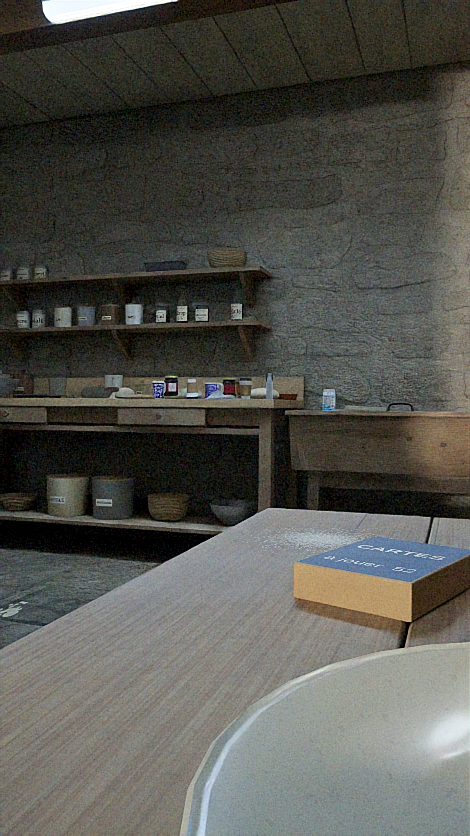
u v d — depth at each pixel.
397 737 0.180
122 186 4.361
